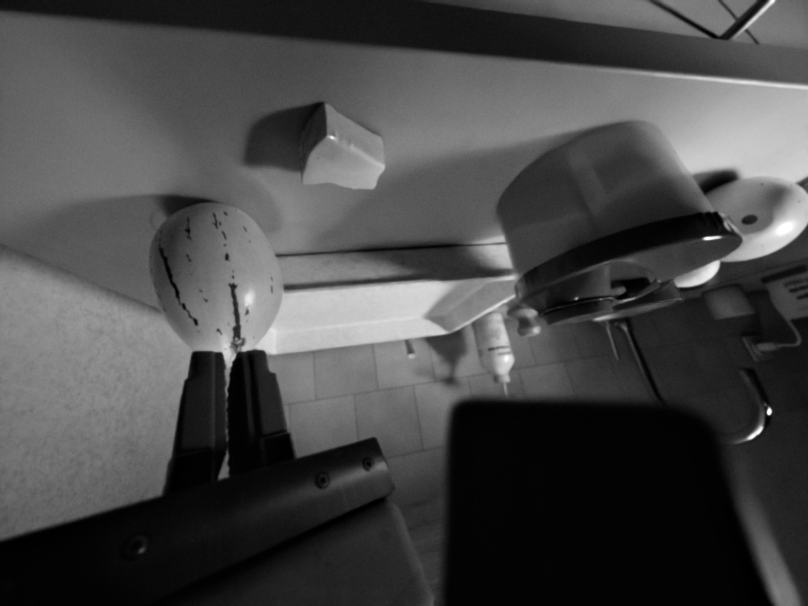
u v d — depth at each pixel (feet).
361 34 0.352
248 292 0.490
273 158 0.485
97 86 0.345
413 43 0.362
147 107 0.377
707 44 0.497
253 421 0.312
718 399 2.567
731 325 2.892
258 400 0.331
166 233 0.464
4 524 0.846
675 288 0.852
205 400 0.302
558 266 0.518
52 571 0.165
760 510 2.294
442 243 0.890
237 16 0.327
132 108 0.375
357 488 0.286
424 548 1.605
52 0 0.290
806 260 1.959
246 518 0.226
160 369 1.597
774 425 2.589
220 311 0.467
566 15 0.627
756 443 2.496
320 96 0.396
